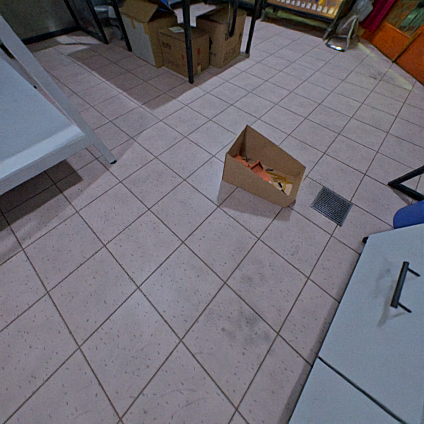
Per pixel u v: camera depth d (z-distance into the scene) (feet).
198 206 2.723
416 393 0.962
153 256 2.327
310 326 1.972
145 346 1.856
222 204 2.750
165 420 1.594
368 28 5.938
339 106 4.167
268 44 5.940
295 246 2.433
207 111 3.967
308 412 1.356
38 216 2.586
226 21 4.146
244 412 1.629
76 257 2.302
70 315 1.981
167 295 2.100
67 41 5.749
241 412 1.629
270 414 1.626
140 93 4.284
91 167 3.077
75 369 1.755
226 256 2.346
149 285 2.151
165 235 2.477
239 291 2.137
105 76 4.663
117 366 1.773
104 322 1.960
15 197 2.742
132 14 4.221
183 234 2.489
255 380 1.740
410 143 3.554
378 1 5.483
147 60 5.009
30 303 2.032
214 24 4.192
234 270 2.264
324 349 1.628
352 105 4.199
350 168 3.181
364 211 2.735
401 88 4.643
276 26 6.838
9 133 2.379
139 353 1.827
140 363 1.787
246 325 1.966
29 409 1.613
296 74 4.919
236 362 1.805
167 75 4.752
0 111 2.617
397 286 1.348
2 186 2.068
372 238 2.164
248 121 3.813
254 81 4.680
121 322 1.958
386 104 4.248
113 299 2.069
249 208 2.723
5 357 1.791
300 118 3.902
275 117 3.903
